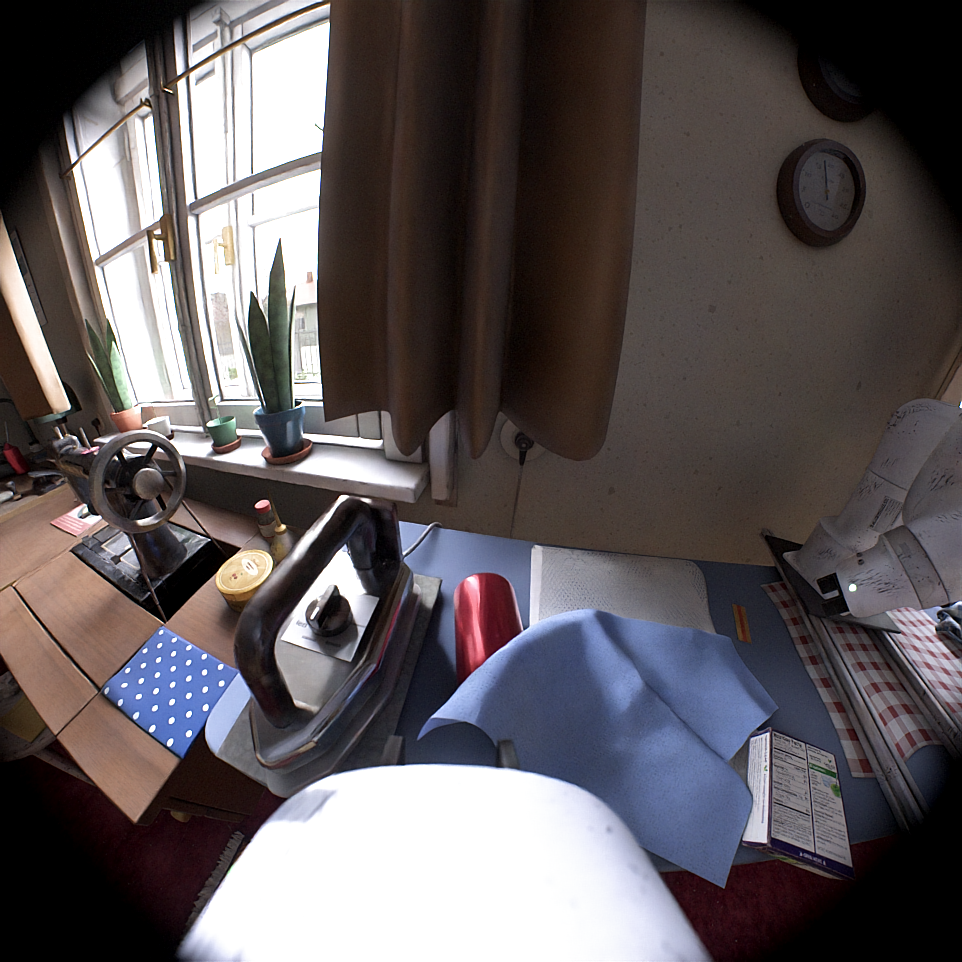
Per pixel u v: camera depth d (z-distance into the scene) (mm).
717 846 104
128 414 597
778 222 248
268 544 483
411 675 228
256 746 123
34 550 331
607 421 259
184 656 268
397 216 147
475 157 149
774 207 239
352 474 503
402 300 171
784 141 189
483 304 174
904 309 232
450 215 220
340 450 589
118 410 579
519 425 295
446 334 282
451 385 326
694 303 344
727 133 207
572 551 358
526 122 180
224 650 295
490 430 259
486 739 192
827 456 390
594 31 84
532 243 216
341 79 132
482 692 156
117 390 585
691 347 377
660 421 444
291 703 141
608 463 497
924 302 214
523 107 174
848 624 244
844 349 299
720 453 445
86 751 141
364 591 244
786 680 203
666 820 125
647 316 371
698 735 176
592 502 539
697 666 232
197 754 194
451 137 173
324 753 152
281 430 493
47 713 149
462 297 275
